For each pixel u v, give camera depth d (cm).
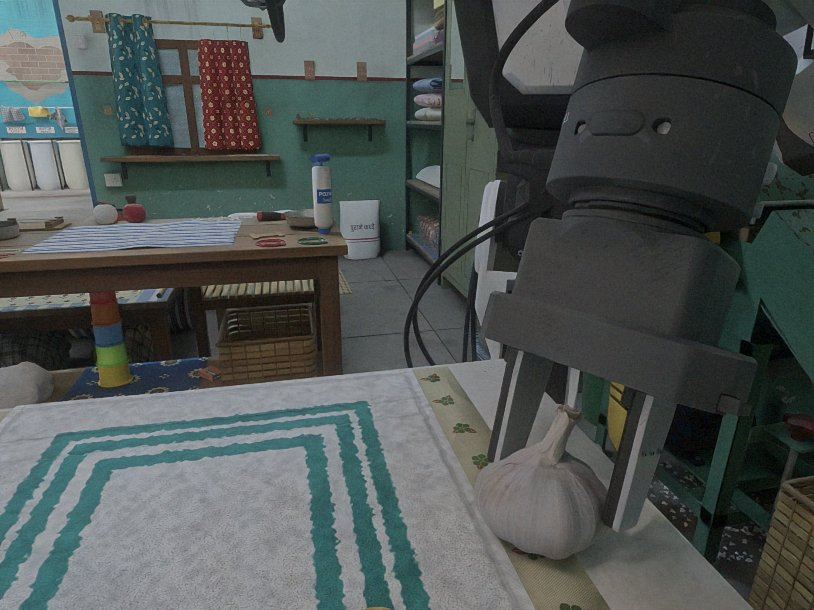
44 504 26.9
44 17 731.3
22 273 126.3
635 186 20.8
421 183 386.4
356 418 34.7
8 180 759.7
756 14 20.5
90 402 36.5
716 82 19.4
